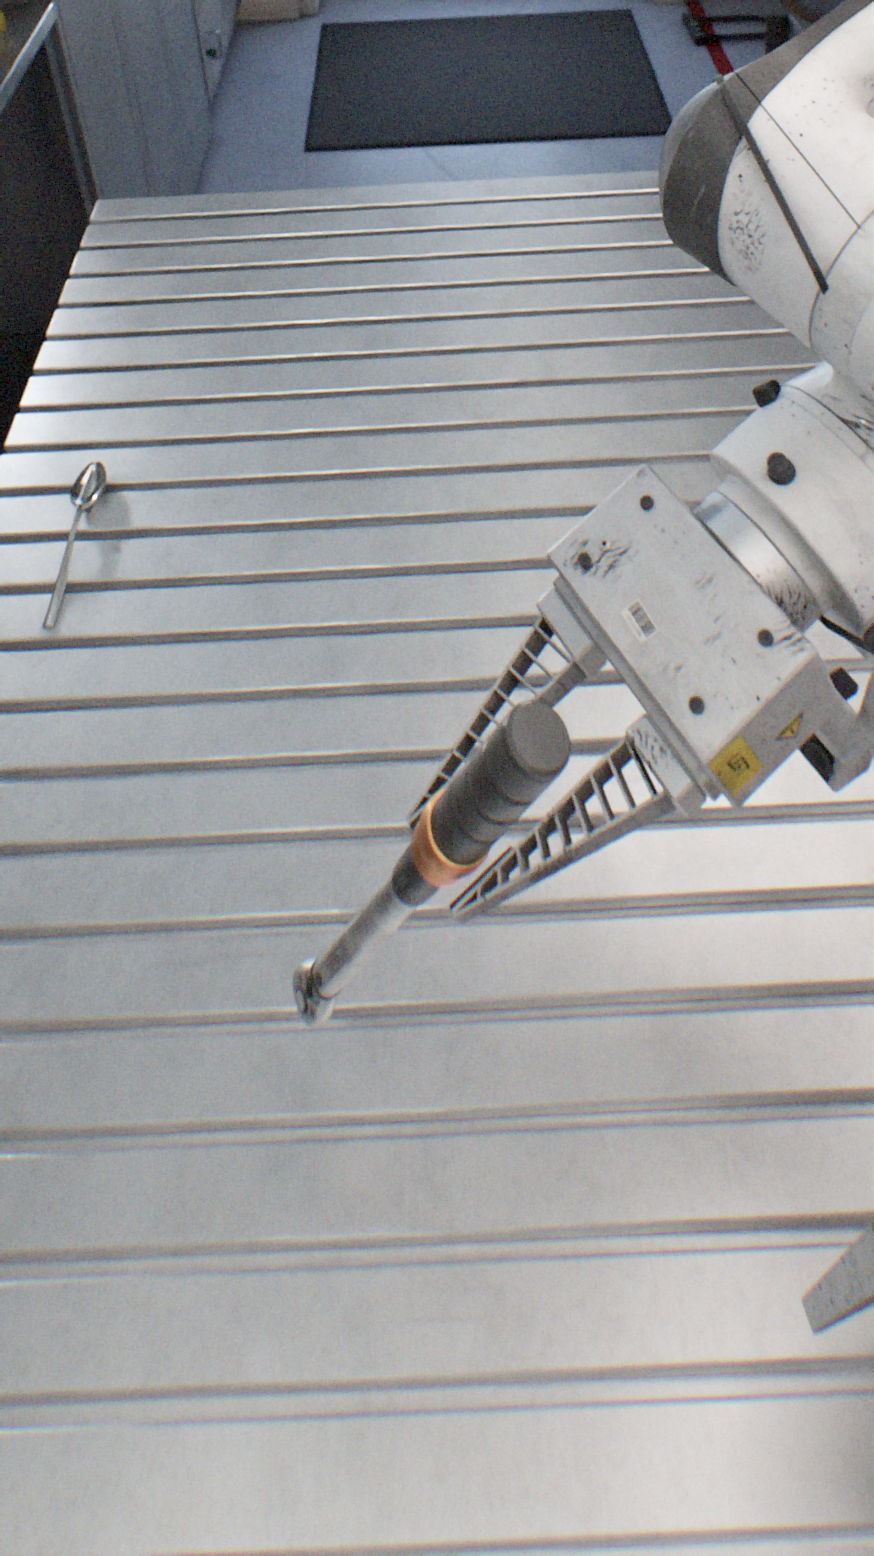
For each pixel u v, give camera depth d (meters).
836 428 0.461
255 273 1.135
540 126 2.947
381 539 0.858
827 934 0.623
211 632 0.801
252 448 0.940
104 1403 0.495
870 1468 0.462
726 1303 0.504
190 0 2.776
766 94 0.478
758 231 0.452
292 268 1.139
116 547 0.863
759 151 0.458
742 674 0.422
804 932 0.625
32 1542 0.456
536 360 1.011
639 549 0.471
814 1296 0.412
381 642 0.785
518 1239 0.533
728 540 0.458
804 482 0.451
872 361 0.412
